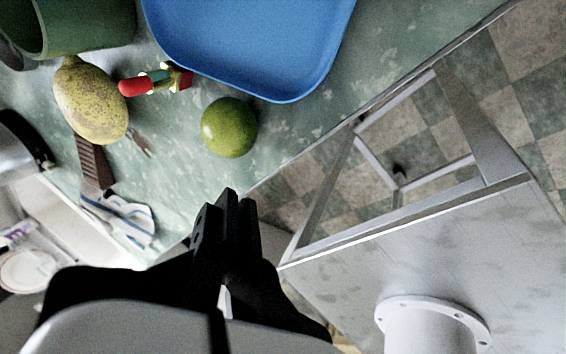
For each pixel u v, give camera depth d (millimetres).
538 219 181
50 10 163
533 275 209
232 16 184
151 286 69
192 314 59
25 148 463
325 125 205
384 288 306
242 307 102
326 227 1435
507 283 225
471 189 207
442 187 994
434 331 260
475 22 132
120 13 206
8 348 1809
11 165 455
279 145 239
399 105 885
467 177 930
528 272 209
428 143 919
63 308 55
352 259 299
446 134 875
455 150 893
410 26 144
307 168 1238
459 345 248
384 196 1138
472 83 760
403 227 238
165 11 203
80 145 390
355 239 284
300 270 366
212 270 79
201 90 240
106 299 62
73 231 1064
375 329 372
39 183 924
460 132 852
